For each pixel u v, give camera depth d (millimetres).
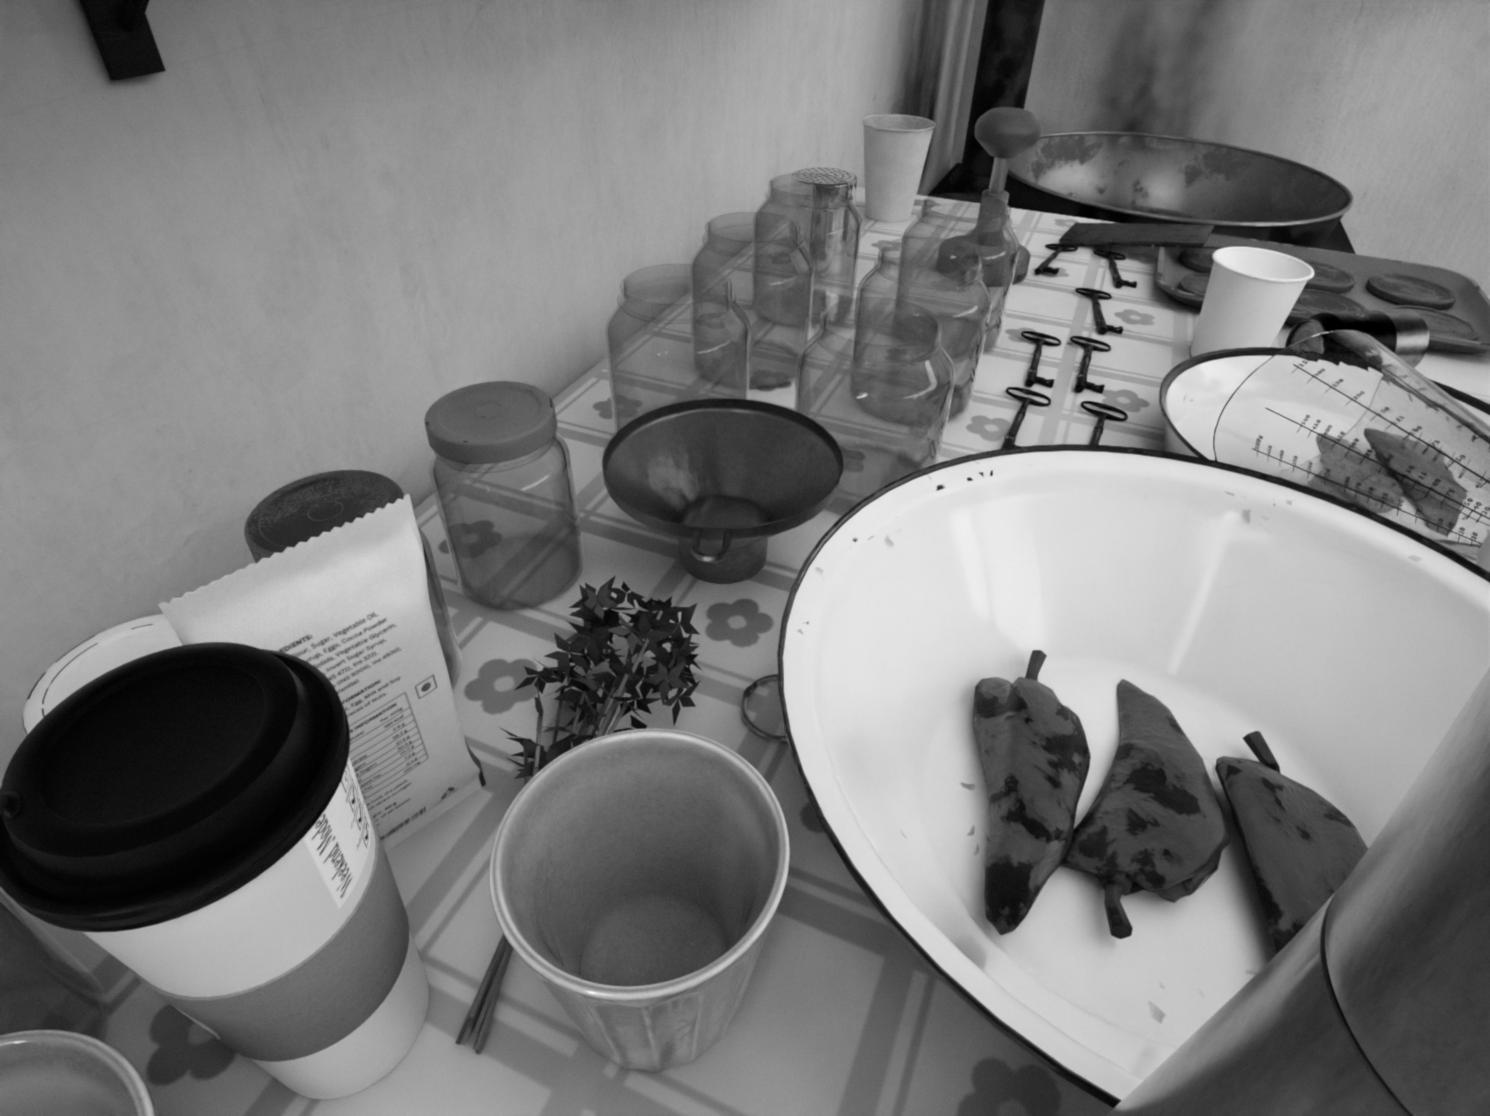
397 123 502
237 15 396
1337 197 1498
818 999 318
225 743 205
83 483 388
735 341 773
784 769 401
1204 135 1905
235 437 457
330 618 264
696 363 737
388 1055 288
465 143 559
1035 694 408
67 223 353
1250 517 427
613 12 671
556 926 291
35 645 386
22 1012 307
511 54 576
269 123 426
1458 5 1606
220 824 189
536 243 659
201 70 387
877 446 632
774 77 997
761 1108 289
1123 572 448
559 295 707
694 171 873
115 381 389
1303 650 411
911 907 250
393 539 276
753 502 526
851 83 1266
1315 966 107
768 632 474
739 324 803
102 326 377
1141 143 1791
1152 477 440
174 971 207
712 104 870
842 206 857
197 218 405
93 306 372
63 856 178
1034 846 349
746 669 452
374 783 312
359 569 270
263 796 197
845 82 1240
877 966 328
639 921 334
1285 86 1793
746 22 892
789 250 910
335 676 272
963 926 305
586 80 662
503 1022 310
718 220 958
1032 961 327
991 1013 220
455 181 560
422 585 285
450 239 570
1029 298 866
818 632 348
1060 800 367
